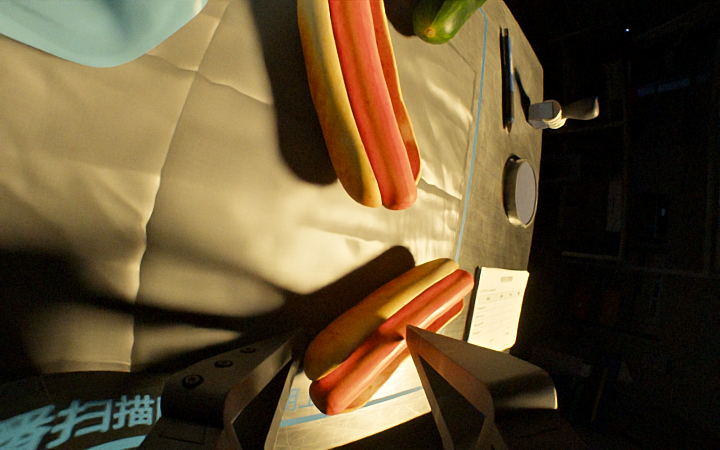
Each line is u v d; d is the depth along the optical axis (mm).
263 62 117
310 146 135
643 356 3017
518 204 287
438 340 102
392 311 136
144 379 90
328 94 111
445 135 207
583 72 4766
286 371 106
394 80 130
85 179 77
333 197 146
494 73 265
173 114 95
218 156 108
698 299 2758
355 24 106
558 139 3092
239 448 59
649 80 4361
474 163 240
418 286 151
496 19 272
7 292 64
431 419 1600
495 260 281
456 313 170
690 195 3010
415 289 149
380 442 1297
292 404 136
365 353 123
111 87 79
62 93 70
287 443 134
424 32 160
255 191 119
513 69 300
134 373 88
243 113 113
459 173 222
